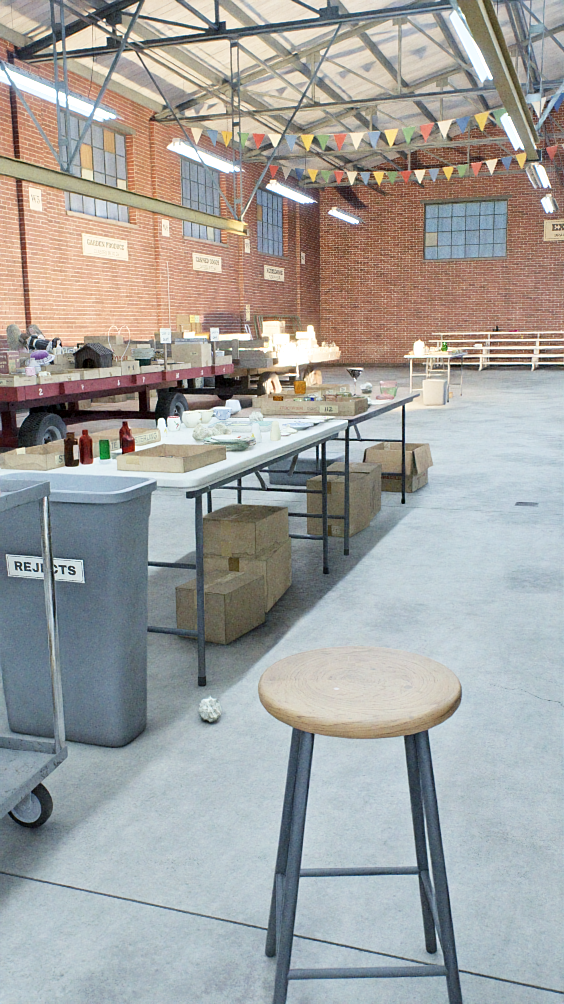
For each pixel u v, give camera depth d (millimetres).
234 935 1792
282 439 3672
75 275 14828
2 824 2210
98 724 2599
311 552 4848
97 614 2513
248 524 3784
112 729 2588
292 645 3428
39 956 1740
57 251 14308
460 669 3162
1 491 2096
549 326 25675
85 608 2522
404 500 6132
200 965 1708
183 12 13676
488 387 17615
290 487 6846
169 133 17736
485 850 2068
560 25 18435
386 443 7028
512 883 1945
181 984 1660
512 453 8479
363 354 27586
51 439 7785
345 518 4738
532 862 2019
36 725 2675
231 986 1653
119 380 8158
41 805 2159
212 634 3464
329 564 4595
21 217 13318
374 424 11207
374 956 1726
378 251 26861
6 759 2174
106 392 9217
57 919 1849
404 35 17066
